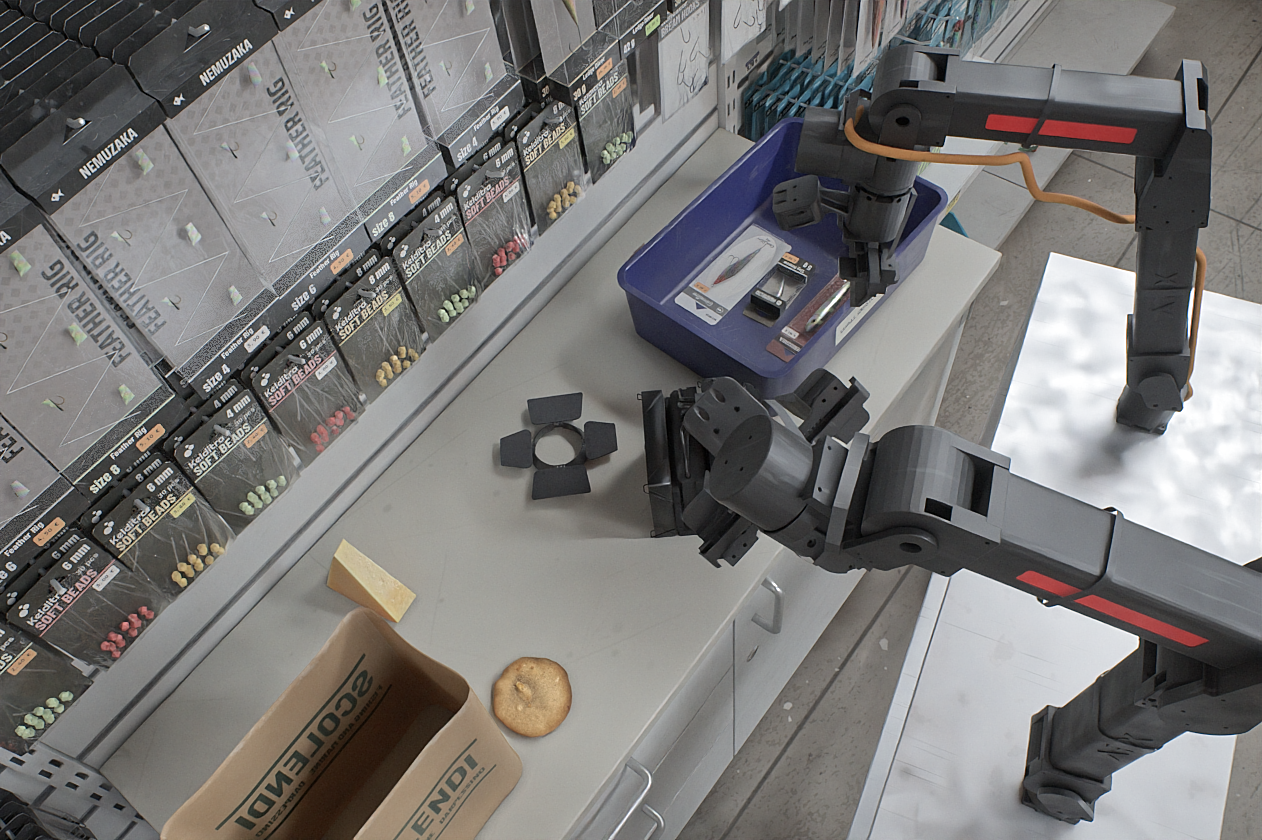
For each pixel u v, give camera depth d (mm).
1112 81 858
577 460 1262
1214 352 1228
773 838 1840
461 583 1206
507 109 837
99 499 763
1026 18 2577
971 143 2024
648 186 1479
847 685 1967
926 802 1002
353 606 1206
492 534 1235
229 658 1189
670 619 1156
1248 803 1782
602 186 1380
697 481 1101
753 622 1370
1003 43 2525
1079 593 600
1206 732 677
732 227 1424
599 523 1227
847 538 624
